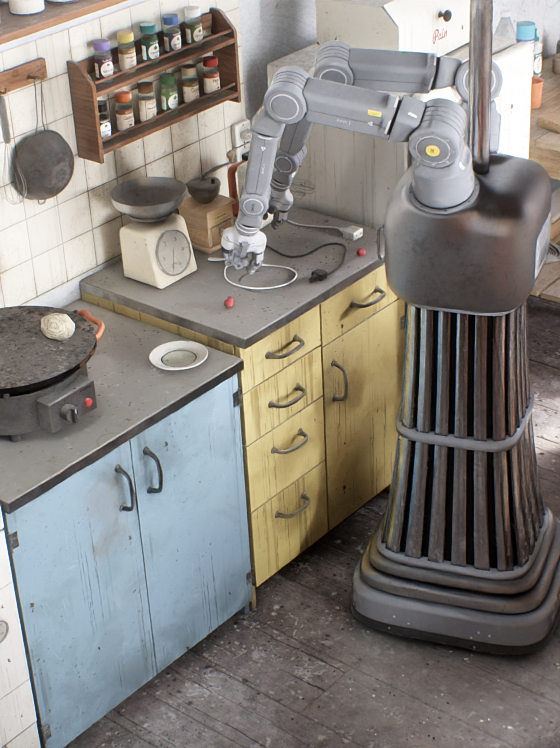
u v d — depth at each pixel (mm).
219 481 3706
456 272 3339
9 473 3210
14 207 3664
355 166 4081
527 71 4199
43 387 3448
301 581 4130
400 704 3677
